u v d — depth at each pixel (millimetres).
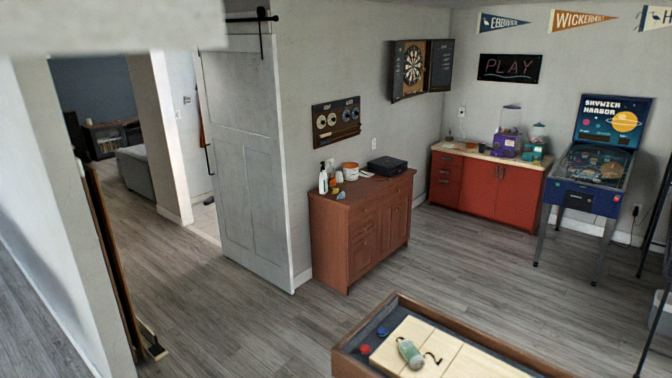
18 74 1522
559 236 4057
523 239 4009
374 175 3448
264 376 2448
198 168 4883
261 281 3389
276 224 3042
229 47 2754
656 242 3725
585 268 3507
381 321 1872
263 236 3221
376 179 3354
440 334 1740
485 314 2956
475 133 4600
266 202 3043
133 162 4906
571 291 3202
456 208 4655
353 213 2953
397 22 3592
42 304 3138
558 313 2956
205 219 4543
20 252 3326
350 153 3482
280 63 2616
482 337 1704
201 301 3146
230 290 3276
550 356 2567
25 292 3288
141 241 4077
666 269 2158
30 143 1705
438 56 4112
